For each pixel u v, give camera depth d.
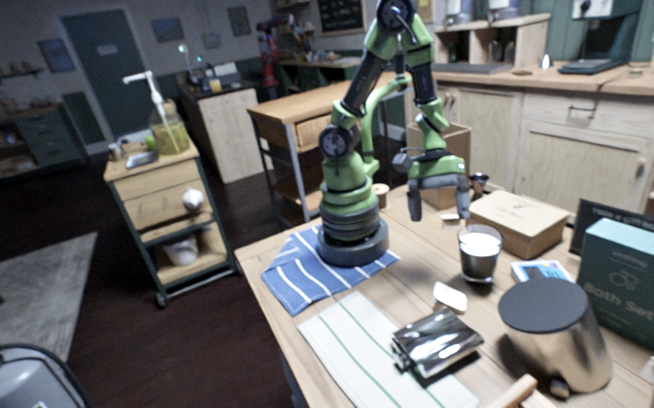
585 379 0.472
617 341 0.538
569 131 1.863
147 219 1.867
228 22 6.234
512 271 0.690
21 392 0.967
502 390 0.499
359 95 0.672
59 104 5.254
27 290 2.470
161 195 1.857
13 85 5.228
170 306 2.081
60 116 5.125
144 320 2.006
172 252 2.096
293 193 2.098
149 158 1.866
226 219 2.988
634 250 0.487
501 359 0.542
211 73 3.832
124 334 1.929
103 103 5.898
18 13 4.992
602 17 1.710
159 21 5.765
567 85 1.768
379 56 0.618
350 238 0.787
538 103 1.964
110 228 3.188
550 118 1.931
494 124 2.282
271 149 4.604
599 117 1.713
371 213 0.774
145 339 1.870
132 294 2.245
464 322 0.615
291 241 0.925
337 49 4.756
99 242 2.972
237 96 3.505
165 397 1.537
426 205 0.998
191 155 1.846
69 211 3.730
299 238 0.942
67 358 1.835
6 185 5.040
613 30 1.806
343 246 0.793
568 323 0.452
